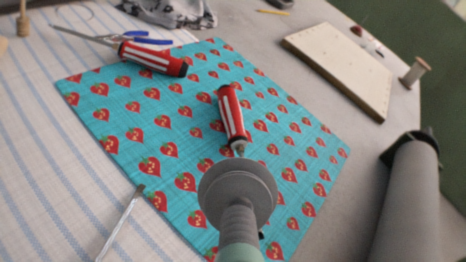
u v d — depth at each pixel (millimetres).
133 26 440
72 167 240
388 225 283
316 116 488
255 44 583
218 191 135
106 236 214
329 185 373
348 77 643
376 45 1172
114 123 293
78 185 232
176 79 389
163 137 310
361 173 431
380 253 251
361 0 2189
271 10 807
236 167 146
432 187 323
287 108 459
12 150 220
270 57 570
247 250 86
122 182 254
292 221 305
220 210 136
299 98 505
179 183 279
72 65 325
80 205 221
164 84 371
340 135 481
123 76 348
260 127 395
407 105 793
